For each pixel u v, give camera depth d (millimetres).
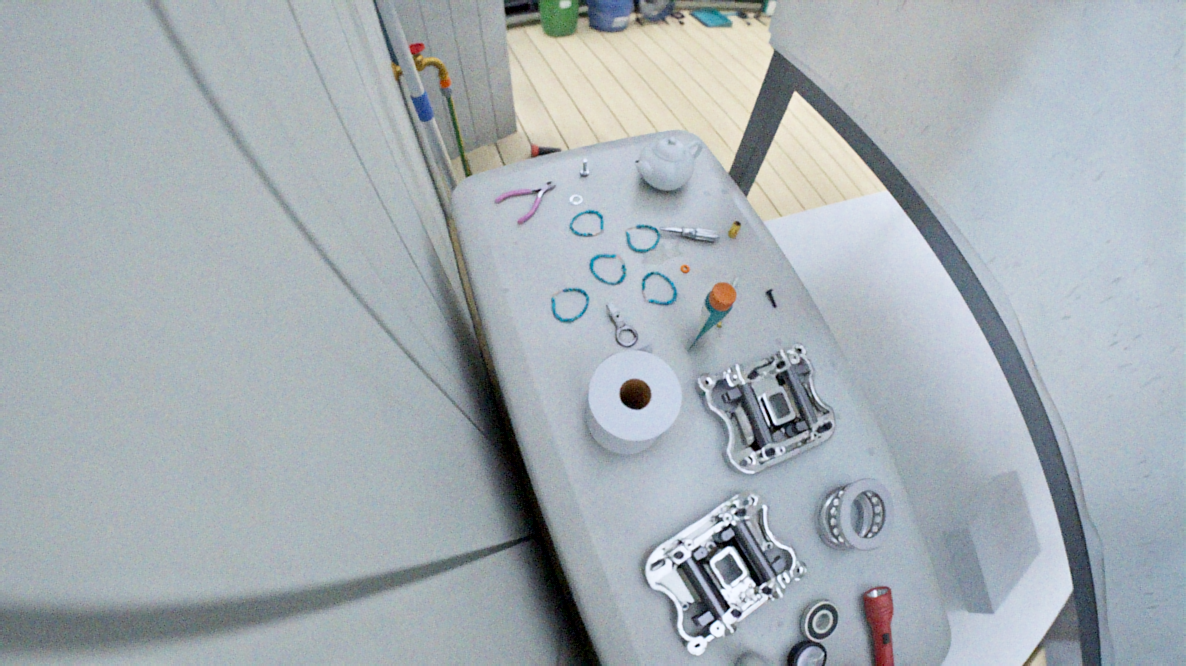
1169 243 117
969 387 969
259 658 77
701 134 1652
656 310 646
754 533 512
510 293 653
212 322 112
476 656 247
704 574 463
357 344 262
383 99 626
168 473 74
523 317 637
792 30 490
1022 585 712
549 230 702
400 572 220
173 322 91
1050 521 780
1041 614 657
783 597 481
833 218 1190
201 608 72
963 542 735
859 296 1076
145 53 70
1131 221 159
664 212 724
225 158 132
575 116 1674
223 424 106
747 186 883
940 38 286
